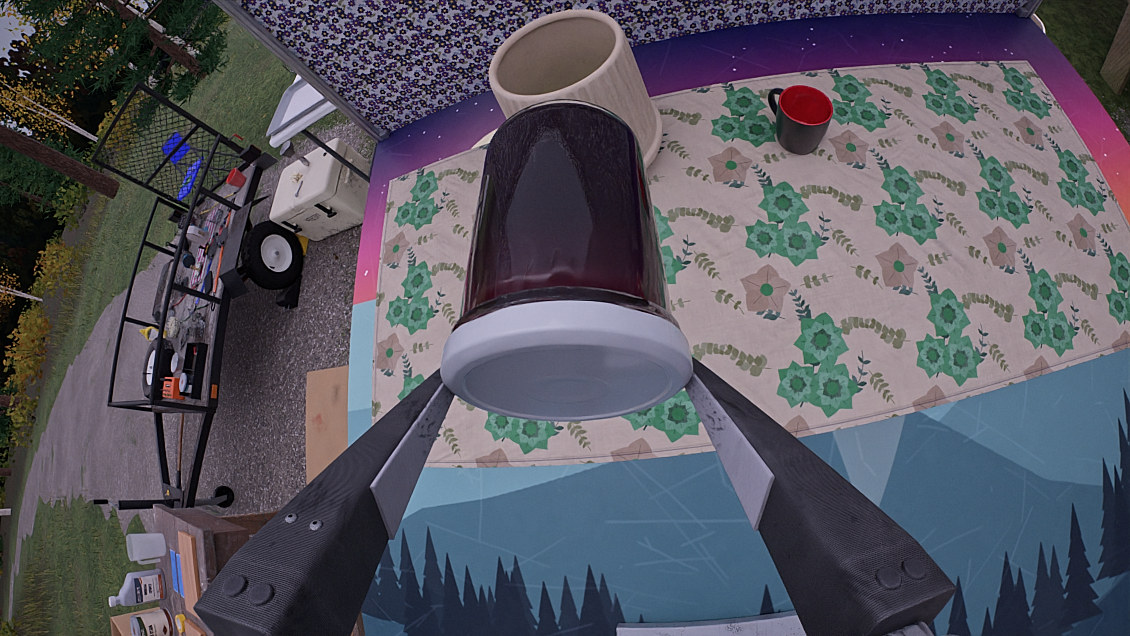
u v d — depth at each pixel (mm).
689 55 661
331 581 54
